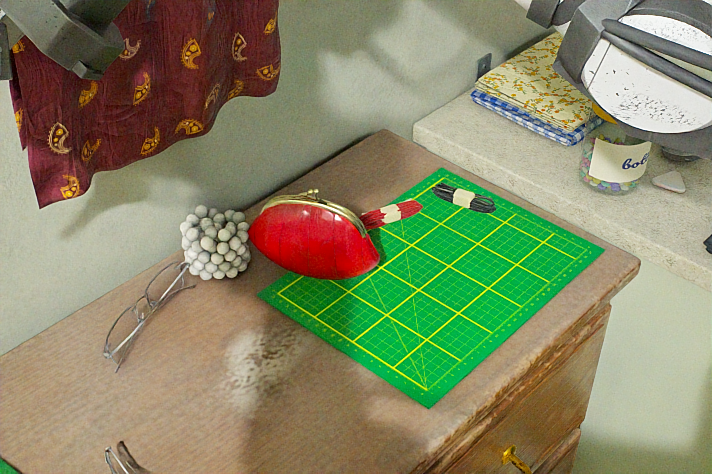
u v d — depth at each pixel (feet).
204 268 3.368
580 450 4.710
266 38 3.017
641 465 4.472
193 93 2.888
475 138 4.335
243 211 3.707
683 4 1.552
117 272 3.446
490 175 4.236
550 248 3.552
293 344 3.180
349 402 2.999
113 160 2.808
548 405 3.532
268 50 3.048
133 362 3.106
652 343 4.093
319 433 2.906
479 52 4.586
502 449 3.372
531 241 3.580
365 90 4.055
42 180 2.655
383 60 4.056
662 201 4.015
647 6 1.564
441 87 4.476
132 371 3.077
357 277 3.414
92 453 2.835
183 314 3.274
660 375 4.144
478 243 3.566
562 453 3.929
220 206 3.699
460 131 4.375
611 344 4.254
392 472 2.805
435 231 3.613
